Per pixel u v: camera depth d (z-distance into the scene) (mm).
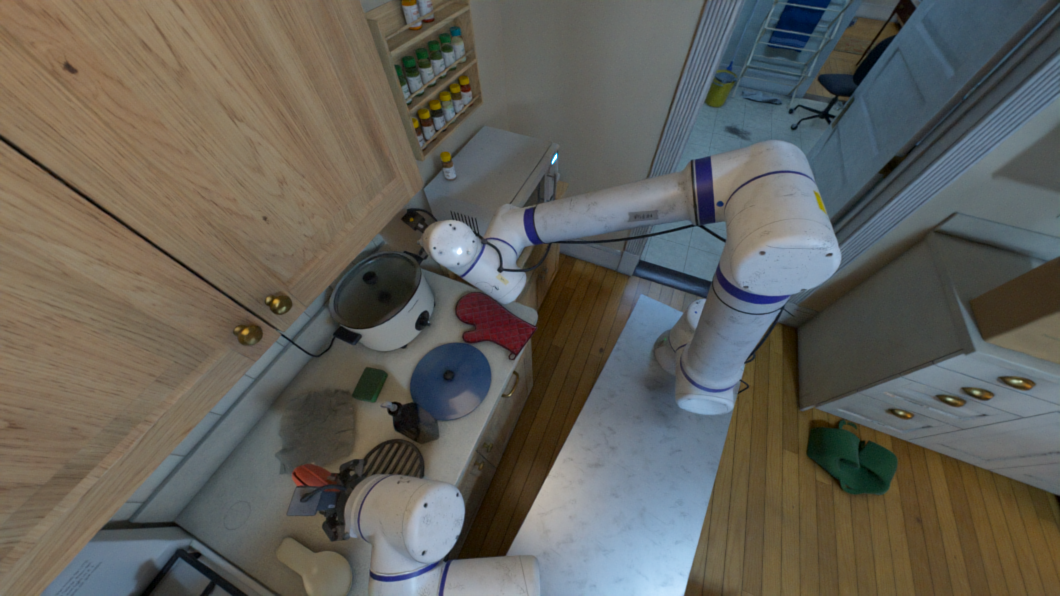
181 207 392
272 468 864
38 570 372
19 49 261
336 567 745
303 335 980
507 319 1093
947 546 1508
